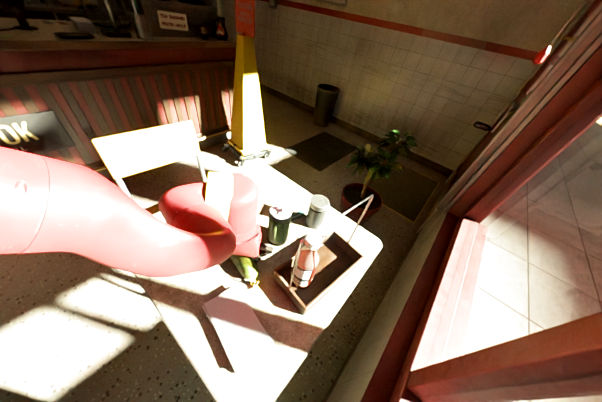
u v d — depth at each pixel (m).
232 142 2.176
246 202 0.341
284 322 0.505
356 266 0.626
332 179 2.217
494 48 1.879
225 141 2.453
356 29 2.495
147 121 1.715
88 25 1.338
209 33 1.706
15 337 0.978
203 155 2.200
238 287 0.525
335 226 0.748
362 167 1.476
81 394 0.880
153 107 1.694
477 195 1.079
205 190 0.336
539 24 1.673
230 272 0.574
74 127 1.420
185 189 0.323
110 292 1.167
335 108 3.135
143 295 1.179
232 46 1.853
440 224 1.160
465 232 1.017
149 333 1.060
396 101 2.572
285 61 3.315
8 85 1.132
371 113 2.831
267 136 2.683
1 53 1.073
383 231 1.786
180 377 0.960
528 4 1.663
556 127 0.771
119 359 0.975
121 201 0.204
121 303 1.136
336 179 2.227
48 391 0.873
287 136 2.759
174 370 0.974
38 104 1.251
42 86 1.221
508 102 1.975
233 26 3.662
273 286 0.563
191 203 0.309
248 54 1.653
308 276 0.513
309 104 3.395
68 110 1.356
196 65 1.760
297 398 0.965
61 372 0.918
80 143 1.479
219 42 1.757
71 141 1.430
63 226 0.174
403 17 2.177
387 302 1.088
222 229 0.300
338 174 2.299
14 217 0.150
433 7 2.005
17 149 1.270
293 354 0.462
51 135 1.344
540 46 1.717
